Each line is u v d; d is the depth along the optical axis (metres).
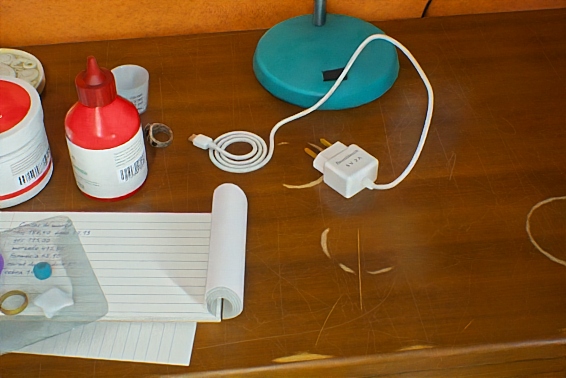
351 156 0.748
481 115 0.826
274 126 0.817
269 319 0.655
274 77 0.838
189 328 0.649
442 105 0.837
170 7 0.930
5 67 0.866
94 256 0.693
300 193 0.752
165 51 0.905
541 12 0.952
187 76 0.873
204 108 0.837
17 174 0.721
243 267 0.663
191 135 0.808
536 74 0.872
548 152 0.788
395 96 0.848
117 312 0.652
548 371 0.700
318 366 0.627
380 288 0.675
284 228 0.722
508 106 0.836
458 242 0.710
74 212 0.728
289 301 0.667
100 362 0.628
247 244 0.710
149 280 0.675
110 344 0.639
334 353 0.632
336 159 0.746
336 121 0.821
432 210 0.736
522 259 0.696
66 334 0.646
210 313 0.646
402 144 0.797
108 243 0.703
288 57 0.856
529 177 0.764
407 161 0.780
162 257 0.692
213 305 0.651
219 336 0.644
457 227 0.722
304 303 0.665
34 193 0.746
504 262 0.694
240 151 0.792
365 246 0.707
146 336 0.644
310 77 0.834
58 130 0.815
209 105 0.840
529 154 0.786
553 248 0.704
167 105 0.840
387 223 0.725
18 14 0.915
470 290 0.673
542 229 0.719
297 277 0.684
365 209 0.737
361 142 0.799
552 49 0.902
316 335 0.644
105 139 0.696
